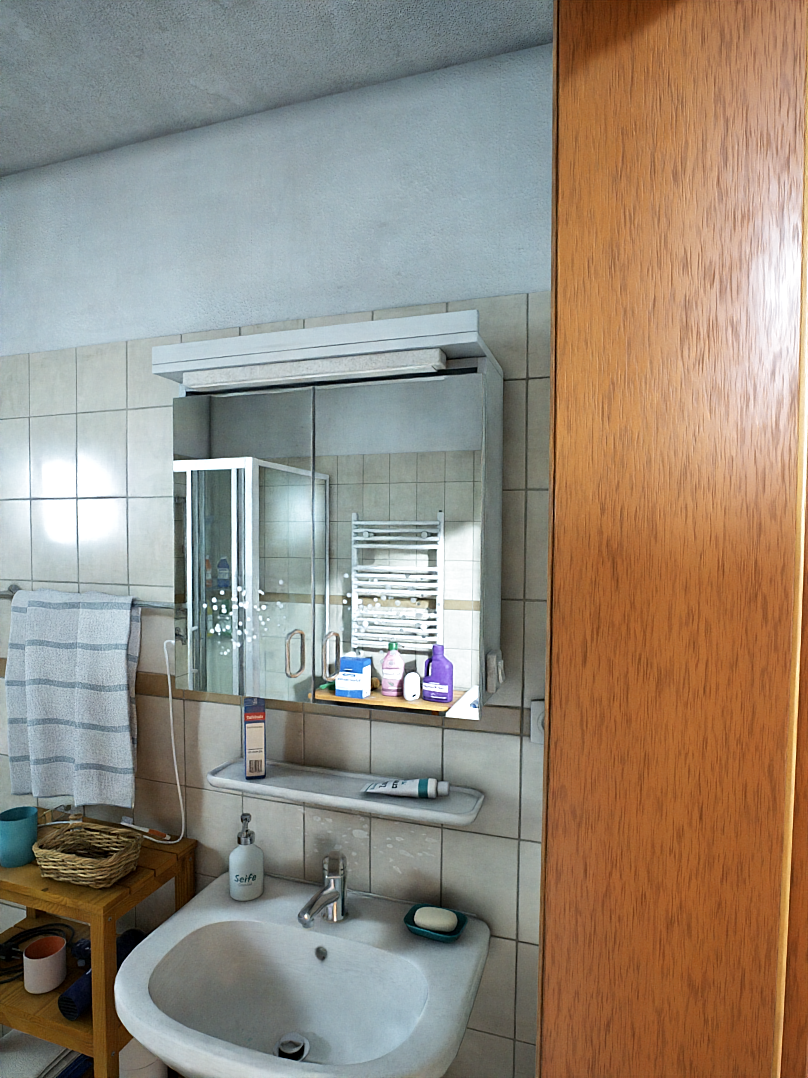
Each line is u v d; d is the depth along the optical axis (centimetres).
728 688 40.3
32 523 153.2
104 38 110.3
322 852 130.6
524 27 107.4
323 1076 83.2
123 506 143.9
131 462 142.8
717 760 40.6
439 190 118.1
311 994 114.0
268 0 102.3
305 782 123.3
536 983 116.9
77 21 106.6
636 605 41.9
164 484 140.1
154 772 143.9
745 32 38.6
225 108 128.5
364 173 122.8
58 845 128.0
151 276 140.0
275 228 129.5
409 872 124.4
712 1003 41.2
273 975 116.8
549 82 111.0
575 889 43.9
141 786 145.3
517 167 113.3
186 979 111.7
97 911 113.9
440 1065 86.8
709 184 39.6
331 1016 110.7
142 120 132.3
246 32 108.9
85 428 146.8
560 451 43.2
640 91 40.7
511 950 118.3
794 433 38.6
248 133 130.8
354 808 114.4
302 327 127.7
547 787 44.7
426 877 123.3
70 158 145.7
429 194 118.8
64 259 147.9
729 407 39.7
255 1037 106.7
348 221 124.3
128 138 138.4
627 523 41.9
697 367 40.2
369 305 123.5
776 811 39.6
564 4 42.0
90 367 145.7
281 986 115.9
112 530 145.2
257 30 108.5
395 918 119.2
